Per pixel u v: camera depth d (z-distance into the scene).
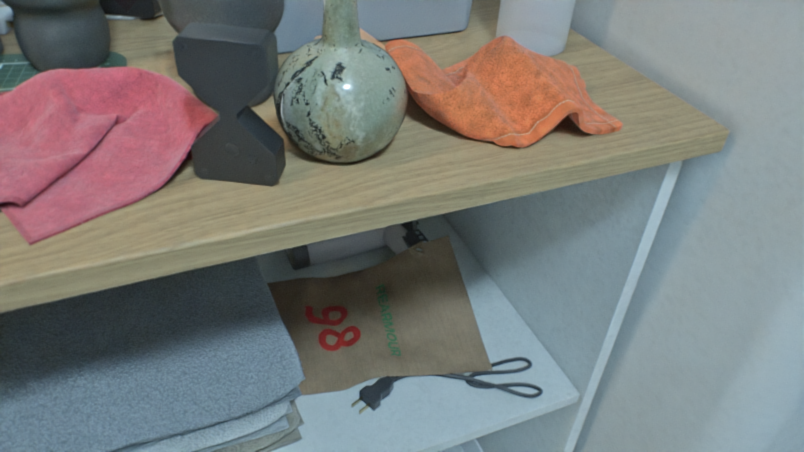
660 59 0.603
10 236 0.388
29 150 0.446
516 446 0.983
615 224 0.657
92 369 0.620
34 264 0.370
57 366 0.618
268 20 0.477
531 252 0.821
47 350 0.630
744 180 0.545
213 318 0.685
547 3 0.741
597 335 0.727
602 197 0.667
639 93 0.576
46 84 0.470
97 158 0.442
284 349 0.660
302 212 0.419
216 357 0.645
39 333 0.643
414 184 0.450
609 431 0.809
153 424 0.595
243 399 0.624
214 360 0.642
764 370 0.578
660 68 0.605
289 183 0.444
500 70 0.509
